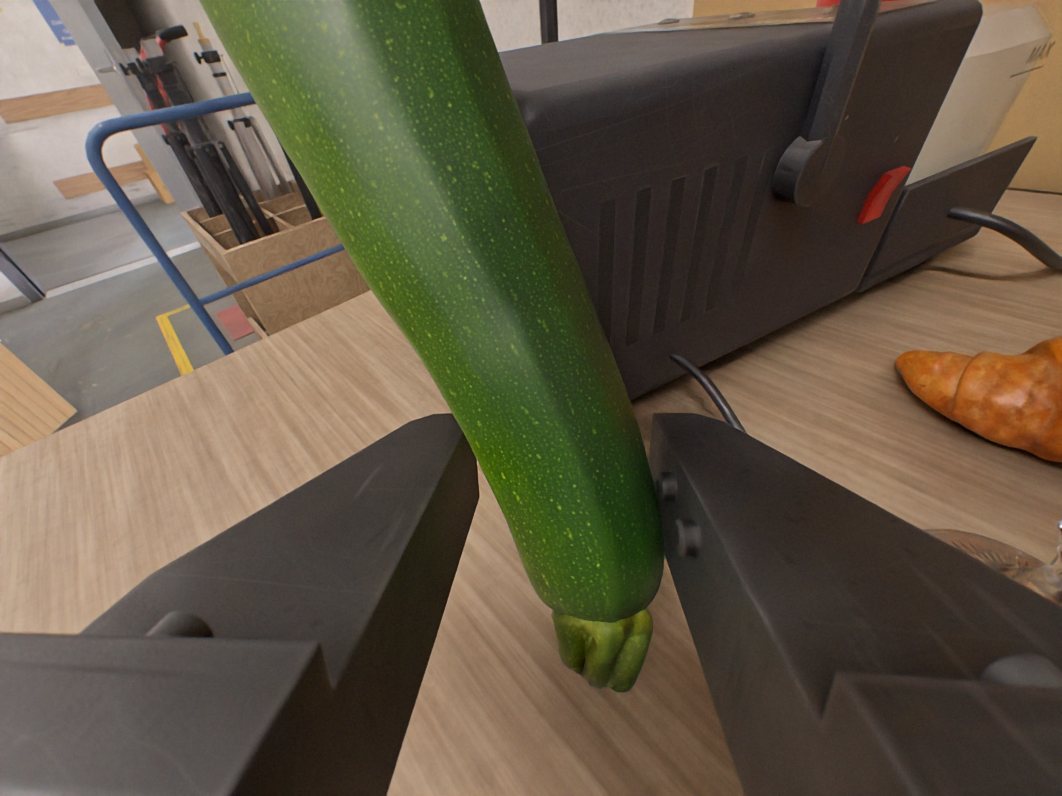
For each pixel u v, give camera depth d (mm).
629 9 509
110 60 1882
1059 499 157
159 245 1052
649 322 171
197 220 1635
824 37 137
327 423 234
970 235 272
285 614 51
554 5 241
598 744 120
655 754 117
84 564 184
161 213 4044
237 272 1259
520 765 119
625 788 113
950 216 237
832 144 148
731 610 56
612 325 162
